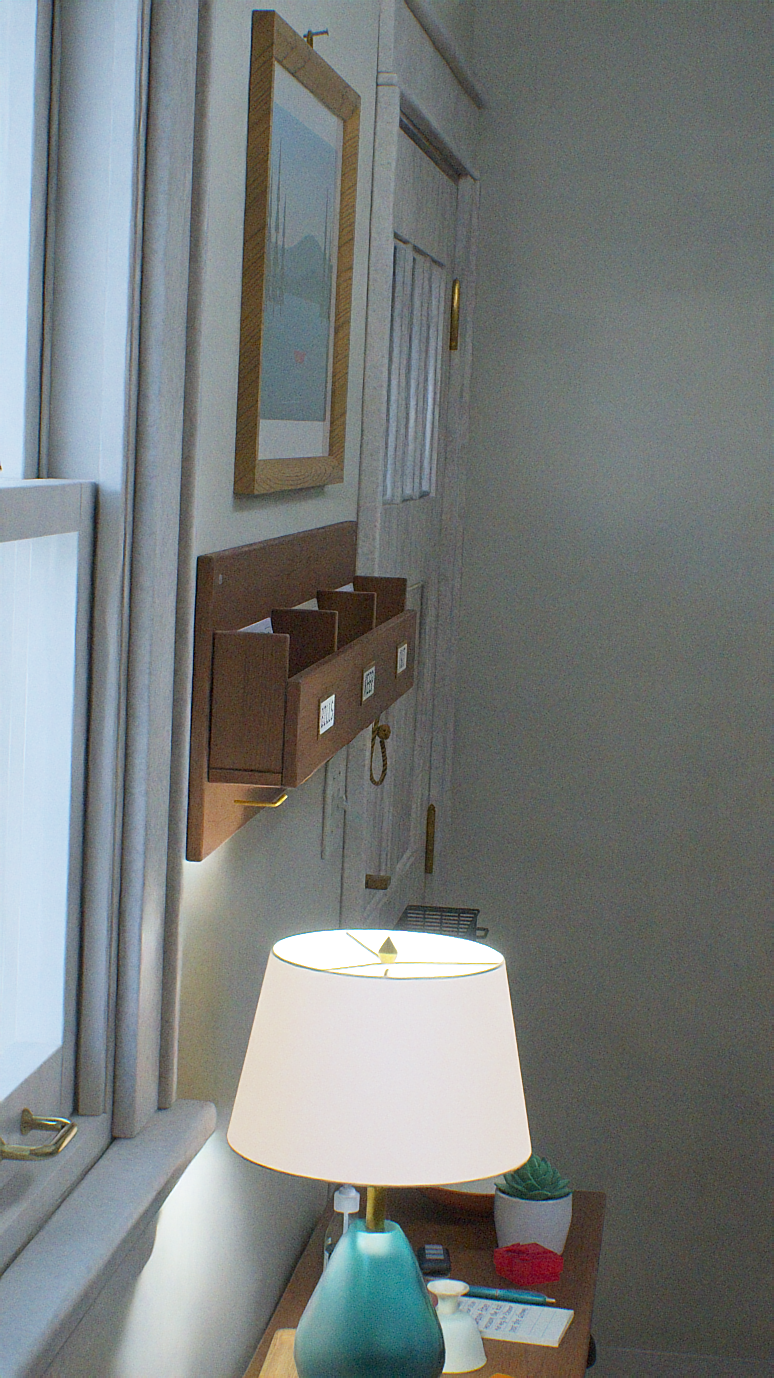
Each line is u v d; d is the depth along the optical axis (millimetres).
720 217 4099
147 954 1882
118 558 1805
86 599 1800
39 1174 1701
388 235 2998
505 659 4206
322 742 2224
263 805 2225
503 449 4174
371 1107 2047
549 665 4199
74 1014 1835
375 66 2973
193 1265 2241
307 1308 2175
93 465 1812
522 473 4174
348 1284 2143
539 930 4243
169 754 1920
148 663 1837
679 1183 4257
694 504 4147
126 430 1802
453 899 4254
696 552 4154
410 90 3168
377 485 3028
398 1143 2046
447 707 4142
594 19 4092
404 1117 2048
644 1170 4261
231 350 2173
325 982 2068
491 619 4202
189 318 1895
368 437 3023
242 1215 2491
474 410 4173
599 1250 2810
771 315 4105
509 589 4194
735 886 4199
